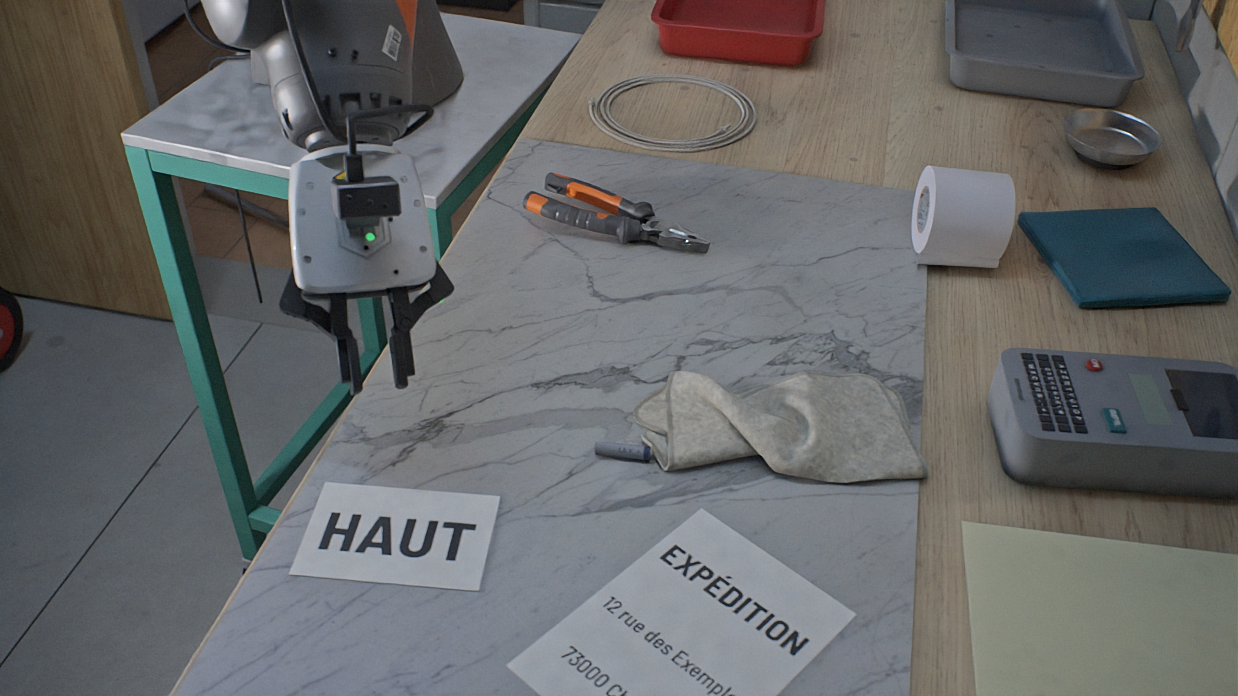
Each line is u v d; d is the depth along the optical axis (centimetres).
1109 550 81.4
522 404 92.6
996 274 108.6
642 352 98.0
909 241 112.3
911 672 73.2
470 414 91.5
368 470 86.4
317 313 80.7
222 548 196.3
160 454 214.3
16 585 188.8
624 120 131.7
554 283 105.7
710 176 121.4
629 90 137.7
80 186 226.4
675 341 99.3
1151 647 74.7
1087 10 155.9
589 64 143.3
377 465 86.8
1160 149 129.0
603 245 110.8
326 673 72.1
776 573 79.1
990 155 126.9
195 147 131.1
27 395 226.4
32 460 212.1
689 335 100.0
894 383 95.3
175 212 142.0
